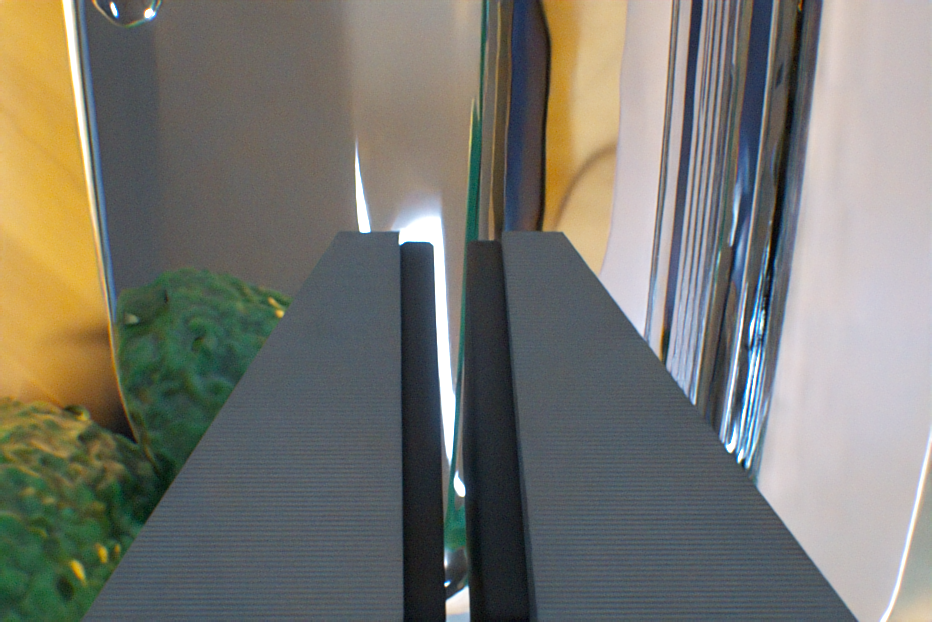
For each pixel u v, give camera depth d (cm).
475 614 11.5
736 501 10.5
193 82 19.8
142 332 21.6
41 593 20.7
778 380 21.7
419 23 18.2
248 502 10.4
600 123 19.0
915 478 20.7
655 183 19.8
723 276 21.4
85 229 28.2
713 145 20.7
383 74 18.6
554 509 10.4
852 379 21.0
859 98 20.0
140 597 9.8
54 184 28.2
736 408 22.3
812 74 20.2
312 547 10.1
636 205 19.7
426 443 11.3
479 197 18.7
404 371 11.8
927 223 19.7
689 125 20.2
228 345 20.9
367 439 10.9
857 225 20.4
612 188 19.4
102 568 21.3
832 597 9.9
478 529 11.1
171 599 9.8
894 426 20.7
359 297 12.2
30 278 29.2
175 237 20.7
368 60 18.6
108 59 20.5
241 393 11.3
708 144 20.6
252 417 11.1
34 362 29.8
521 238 12.8
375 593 9.9
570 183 19.1
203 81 19.7
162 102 20.1
